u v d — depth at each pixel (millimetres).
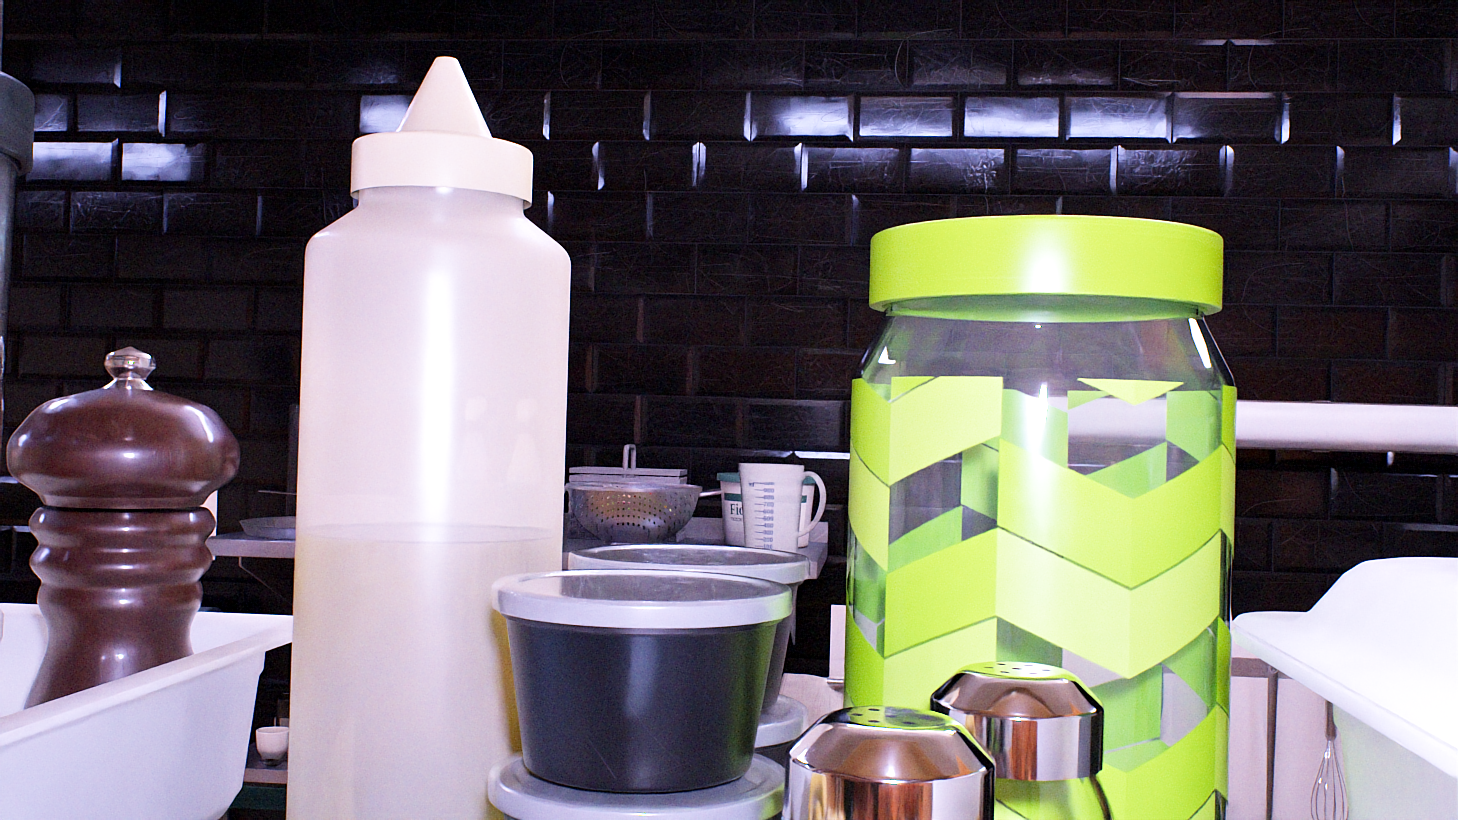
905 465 395
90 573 440
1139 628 376
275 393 2907
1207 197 2723
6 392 2969
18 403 2966
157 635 454
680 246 2828
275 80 2921
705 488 2809
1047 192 2753
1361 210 2687
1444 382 2670
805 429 2791
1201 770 387
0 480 2968
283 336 2914
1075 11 2753
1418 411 2590
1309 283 2695
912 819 243
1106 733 473
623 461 2697
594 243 2847
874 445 408
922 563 390
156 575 448
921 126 2779
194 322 2929
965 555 382
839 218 2793
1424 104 2680
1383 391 2676
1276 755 2680
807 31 2807
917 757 246
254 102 2926
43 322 2964
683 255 2825
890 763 245
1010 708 302
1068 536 374
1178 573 381
